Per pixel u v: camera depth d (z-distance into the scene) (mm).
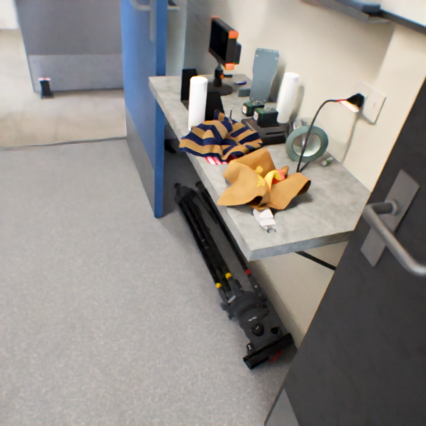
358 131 1056
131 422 1271
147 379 1387
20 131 2616
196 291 1714
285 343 1423
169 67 2414
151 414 1296
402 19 851
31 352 1422
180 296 1685
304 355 966
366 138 1031
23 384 1331
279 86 1402
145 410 1304
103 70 3155
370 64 980
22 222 1942
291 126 1077
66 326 1518
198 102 1125
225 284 1723
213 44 1401
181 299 1673
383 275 654
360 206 978
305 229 887
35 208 2032
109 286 1688
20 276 1683
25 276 1686
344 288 770
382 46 936
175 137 2743
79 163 2392
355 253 726
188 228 2029
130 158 2492
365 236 693
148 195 2129
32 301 1591
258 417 1323
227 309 1546
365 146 1039
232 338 1550
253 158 1006
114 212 2070
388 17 885
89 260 1792
